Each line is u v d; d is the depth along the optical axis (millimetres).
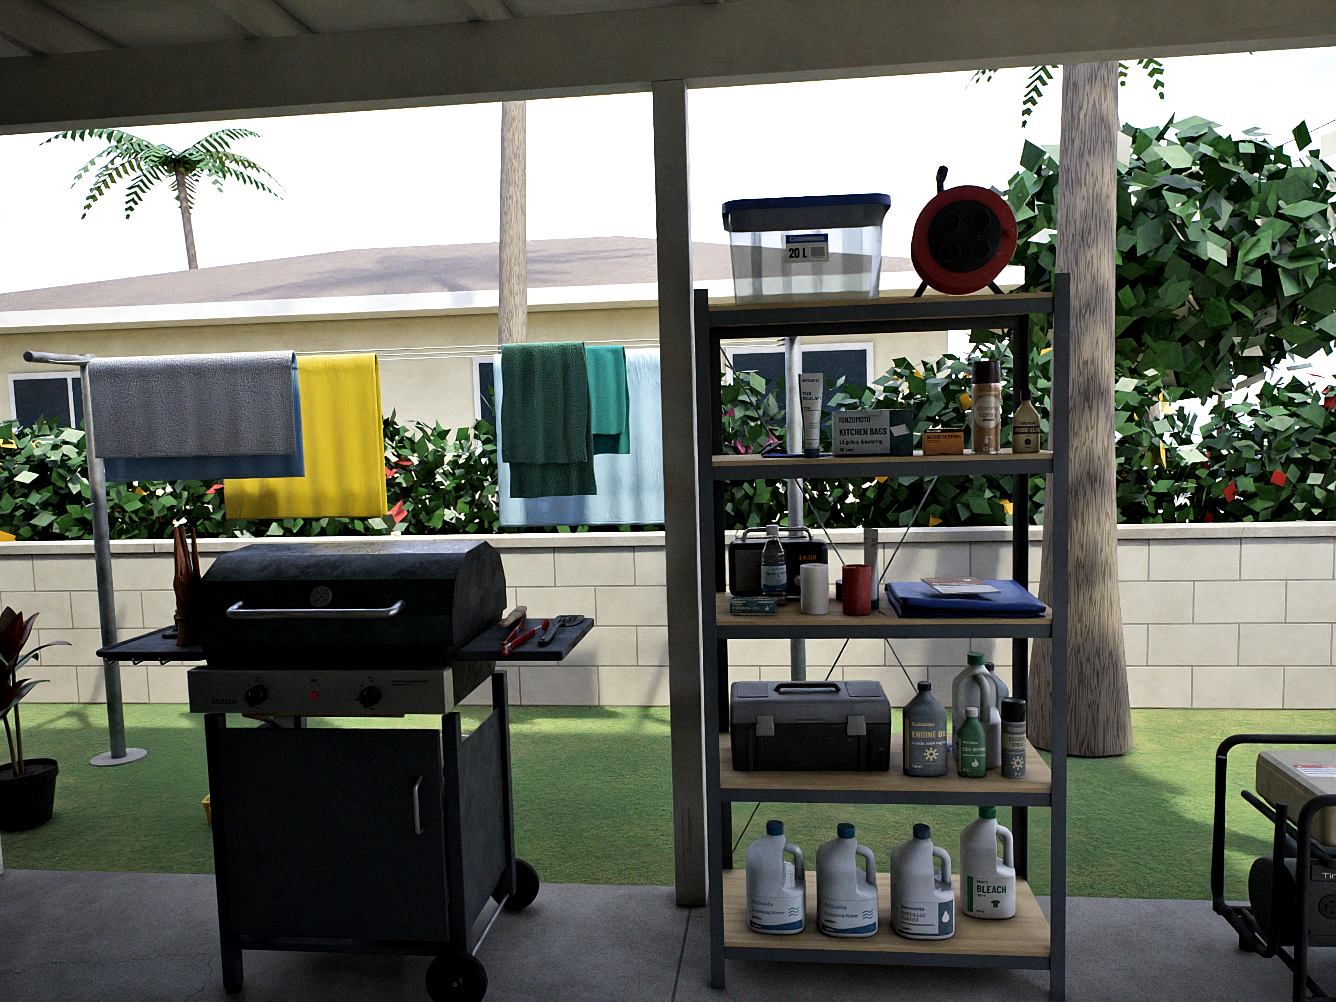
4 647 3533
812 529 4831
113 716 4255
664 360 2706
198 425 3830
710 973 2488
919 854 2402
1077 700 3980
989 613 2292
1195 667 4550
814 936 2423
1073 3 2508
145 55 2792
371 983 2486
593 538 4798
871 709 2409
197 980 2522
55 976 2559
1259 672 4520
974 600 2303
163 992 2472
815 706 2420
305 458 4063
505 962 2566
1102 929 2646
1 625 3583
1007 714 2349
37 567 5161
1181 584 4524
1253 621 4503
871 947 2371
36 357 3841
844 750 2425
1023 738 2351
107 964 2611
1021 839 2702
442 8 2922
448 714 2341
